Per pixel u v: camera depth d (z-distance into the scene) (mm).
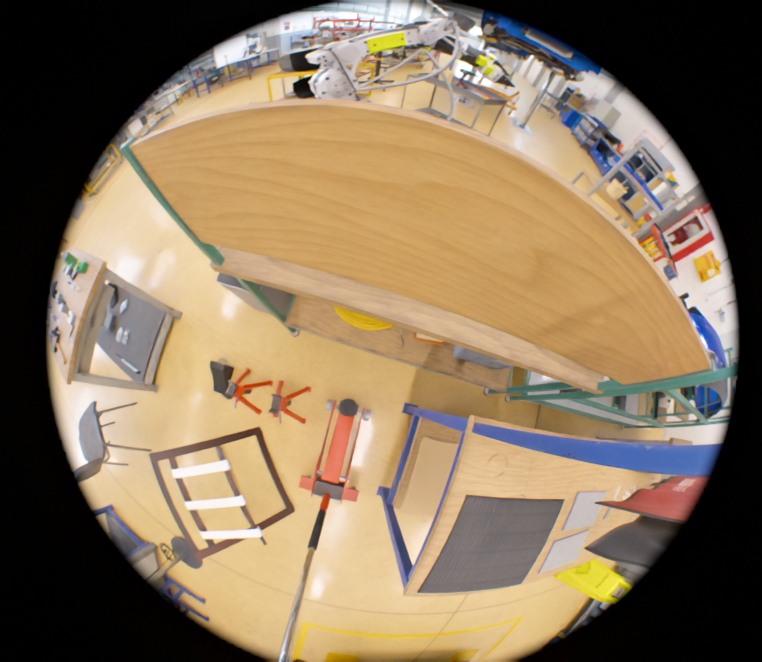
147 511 805
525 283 285
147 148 119
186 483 1004
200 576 738
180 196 245
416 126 132
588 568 774
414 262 328
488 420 550
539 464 537
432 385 1424
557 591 1025
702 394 640
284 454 1201
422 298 432
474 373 1211
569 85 3285
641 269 155
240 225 325
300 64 1164
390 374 1406
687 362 222
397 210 237
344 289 559
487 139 128
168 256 1361
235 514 1027
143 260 1307
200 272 1378
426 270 339
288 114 128
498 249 245
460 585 411
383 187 208
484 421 548
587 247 179
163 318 1134
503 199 177
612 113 2191
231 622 580
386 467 1268
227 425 1181
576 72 823
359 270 396
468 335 575
